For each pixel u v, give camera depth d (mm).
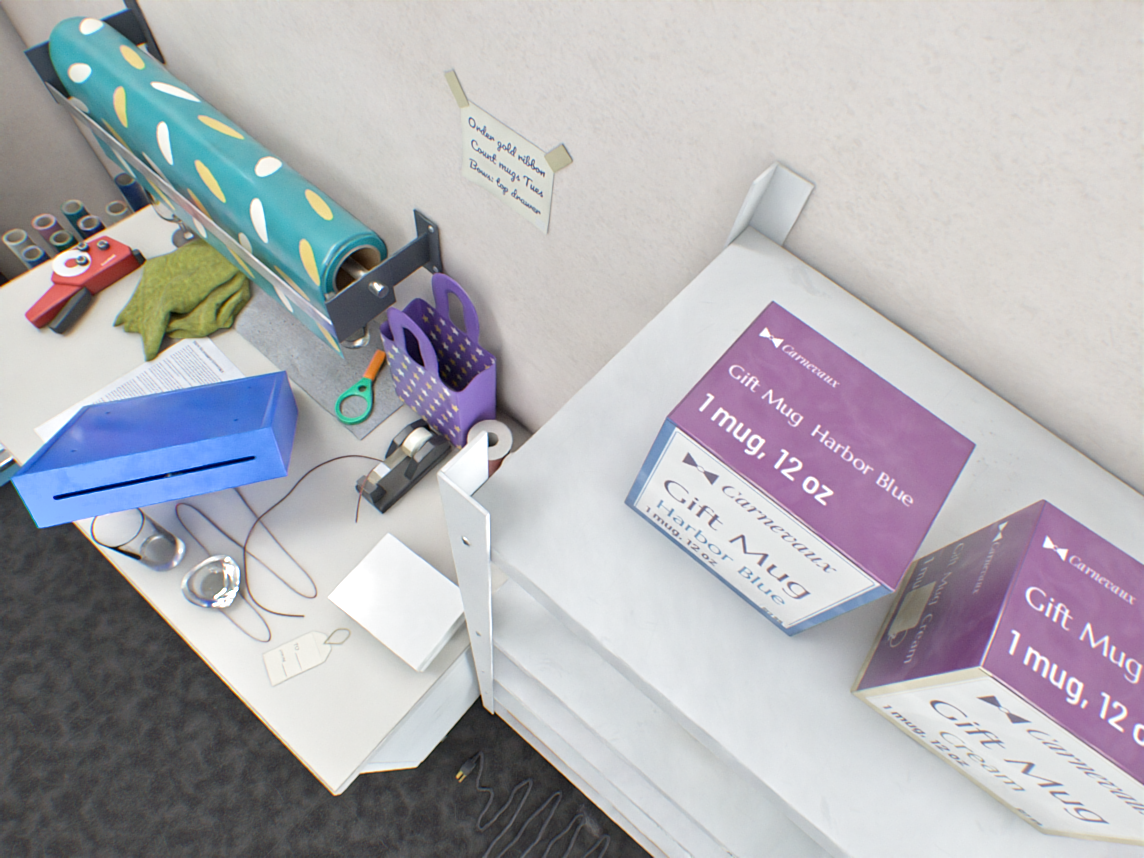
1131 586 293
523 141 637
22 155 1723
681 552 390
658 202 579
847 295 504
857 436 309
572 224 678
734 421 303
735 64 444
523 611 676
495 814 1635
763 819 617
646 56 485
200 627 917
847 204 461
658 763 628
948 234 428
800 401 314
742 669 363
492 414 1084
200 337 1113
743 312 481
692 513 348
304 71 814
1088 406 444
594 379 437
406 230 927
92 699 1623
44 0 1264
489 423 1038
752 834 610
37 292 1120
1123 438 443
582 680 653
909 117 395
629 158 565
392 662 932
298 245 820
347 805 1599
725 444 297
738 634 372
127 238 1197
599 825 1656
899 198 433
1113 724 262
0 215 1772
